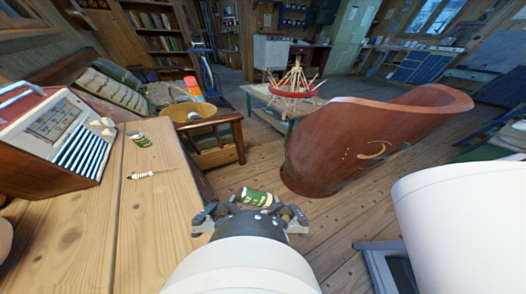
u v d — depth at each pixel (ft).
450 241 0.246
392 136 1.436
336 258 2.552
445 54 9.538
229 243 0.276
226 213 0.652
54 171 0.844
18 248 0.760
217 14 13.115
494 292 0.186
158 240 0.815
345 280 2.328
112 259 0.746
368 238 2.828
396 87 11.592
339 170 2.139
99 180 1.080
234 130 2.929
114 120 2.262
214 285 0.187
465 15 9.222
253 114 6.781
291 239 2.756
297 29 10.006
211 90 6.487
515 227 0.209
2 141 0.660
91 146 1.155
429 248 0.267
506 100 8.384
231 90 9.298
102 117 1.444
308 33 10.576
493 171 0.272
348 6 9.014
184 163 1.282
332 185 2.773
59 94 1.079
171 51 7.253
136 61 7.536
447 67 10.001
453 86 10.680
